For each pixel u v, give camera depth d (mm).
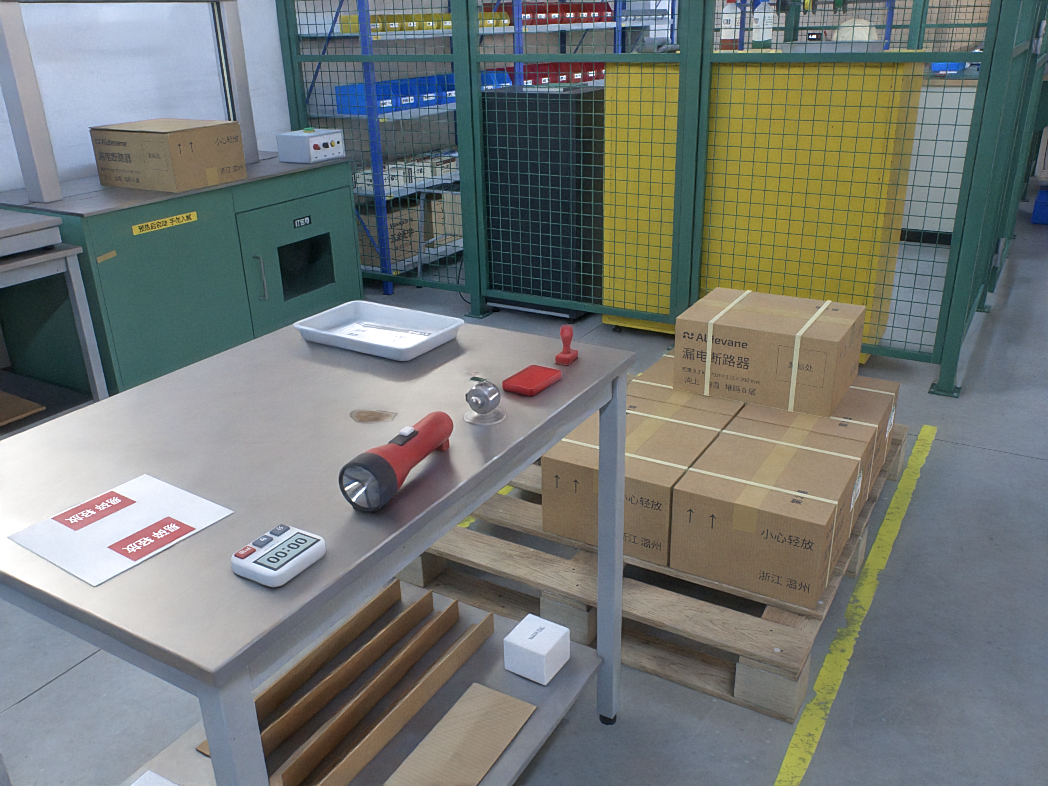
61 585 882
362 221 4377
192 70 3762
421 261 4189
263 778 855
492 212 3933
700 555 1908
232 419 1242
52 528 981
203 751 1469
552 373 1338
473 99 3725
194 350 3190
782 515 1773
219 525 980
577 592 1886
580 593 1883
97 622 836
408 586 1888
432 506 1009
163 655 792
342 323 1612
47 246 2671
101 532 970
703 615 1804
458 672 1636
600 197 3896
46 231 2642
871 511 2220
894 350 3198
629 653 1889
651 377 2458
